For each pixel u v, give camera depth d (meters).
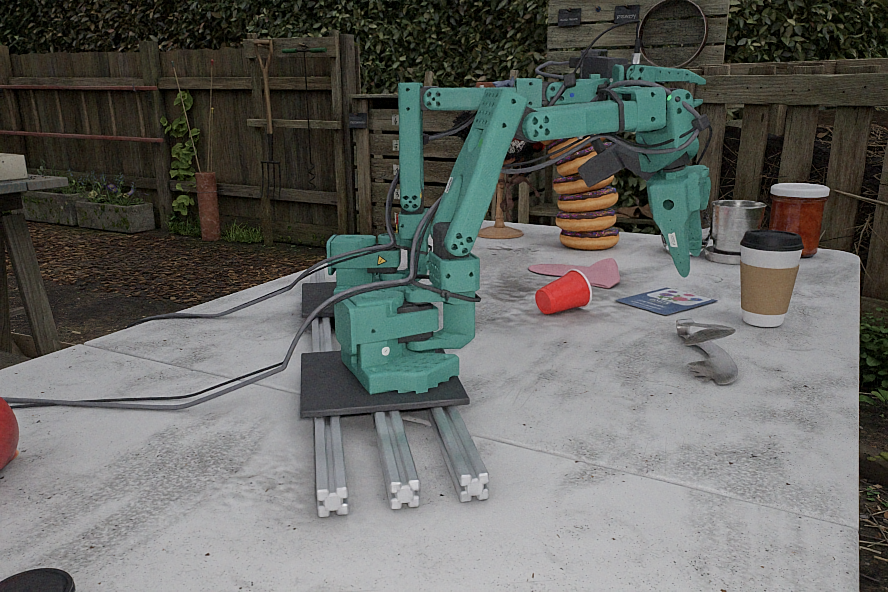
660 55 3.808
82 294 3.752
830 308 0.931
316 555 0.444
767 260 0.825
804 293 0.999
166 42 6.720
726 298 0.977
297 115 4.679
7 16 7.762
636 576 0.424
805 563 0.437
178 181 5.252
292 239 4.955
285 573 0.428
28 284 2.032
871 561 1.641
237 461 0.556
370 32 5.844
